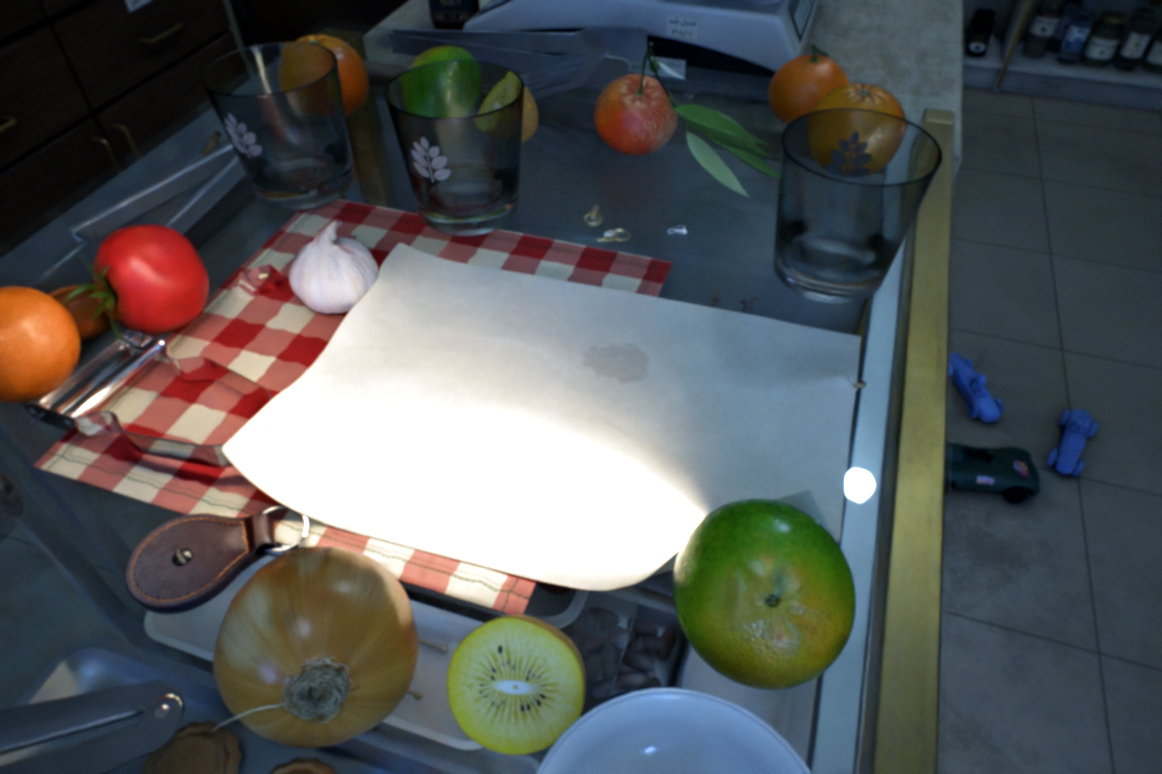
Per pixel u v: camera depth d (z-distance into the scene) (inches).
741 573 11.40
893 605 15.05
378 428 16.51
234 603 11.10
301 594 10.72
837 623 11.41
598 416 16.68
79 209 22.50
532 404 16.94
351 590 10.97
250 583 11.19
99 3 65.98
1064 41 105.85
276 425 15.70
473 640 11.65
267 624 10.56
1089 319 76.71
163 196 22.54
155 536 14.37
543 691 11.41
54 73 63.57
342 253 18.17
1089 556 58.32
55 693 22.98
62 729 12.10
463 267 20.32
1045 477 63.43
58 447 16.27
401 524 14.83
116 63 68.73
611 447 16.10
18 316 16.03
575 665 11.34
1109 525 60.19
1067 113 105.76
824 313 34.16
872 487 15.82
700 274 34.12
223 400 17.15
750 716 10.76
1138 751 48.67
